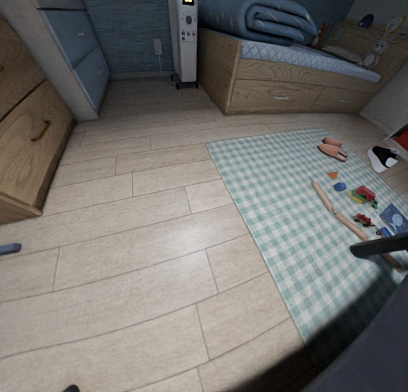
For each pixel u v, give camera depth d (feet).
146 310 1.115
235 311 1.169
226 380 0.887
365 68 3.320
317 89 3.205
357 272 1.410
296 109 3.651
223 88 2.863
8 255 1.178
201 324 1.096
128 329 1.023
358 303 1.222
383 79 3.439
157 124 2.718
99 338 0.959
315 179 2.229
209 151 2.367
